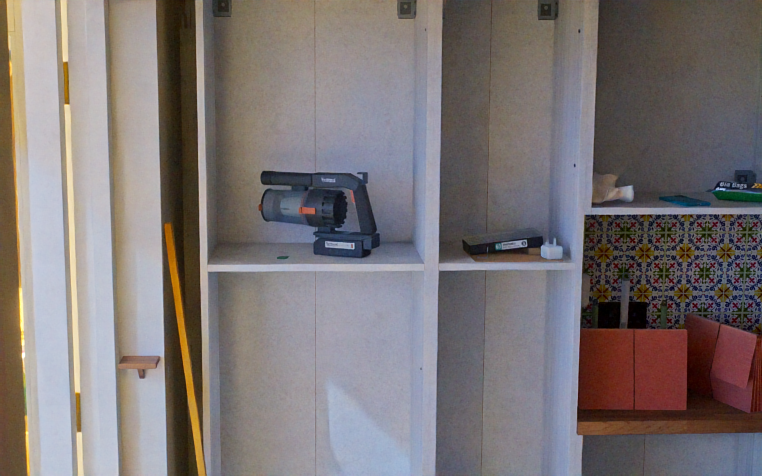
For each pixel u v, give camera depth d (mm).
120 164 2743
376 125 3262
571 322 3056
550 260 3025
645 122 3313
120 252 2778
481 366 3399
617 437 3463
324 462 3414
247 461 3398
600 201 3040
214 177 3190
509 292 3368
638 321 3427
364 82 3241
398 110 3260
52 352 2714
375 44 3225
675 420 3082
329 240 3079
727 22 3281
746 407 3156
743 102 3322
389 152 3277
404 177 3292
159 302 2804
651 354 3172
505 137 3293
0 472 1303
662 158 3333
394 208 3305
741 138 3339
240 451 3392
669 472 3492
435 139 2929
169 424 2935
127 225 2768
